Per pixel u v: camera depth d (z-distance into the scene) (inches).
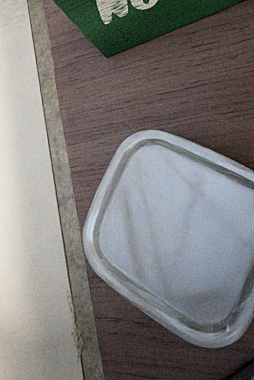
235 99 11.35
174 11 11.86
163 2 11.45
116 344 11.48
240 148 11.00
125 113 12.94
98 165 13.01
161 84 12.55
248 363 9.82
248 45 11.51
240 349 9.97
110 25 12.12
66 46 14.71
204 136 11.55
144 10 11.67
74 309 39.39
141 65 13.04
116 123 13.02
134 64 13.17
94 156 13.15
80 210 12.97
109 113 13.23
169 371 10.65
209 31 12.17
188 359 10.49
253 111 11.05
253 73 11.27
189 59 12.28
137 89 12.92
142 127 12.55
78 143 13.55
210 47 12.04
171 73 12.47
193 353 10.46
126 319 11.49
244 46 11.55
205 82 11.88
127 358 11.24
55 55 14.87
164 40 12.83
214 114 11.55
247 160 10.85
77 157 13.45
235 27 11.80
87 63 14.09
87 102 13.74
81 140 13.52
